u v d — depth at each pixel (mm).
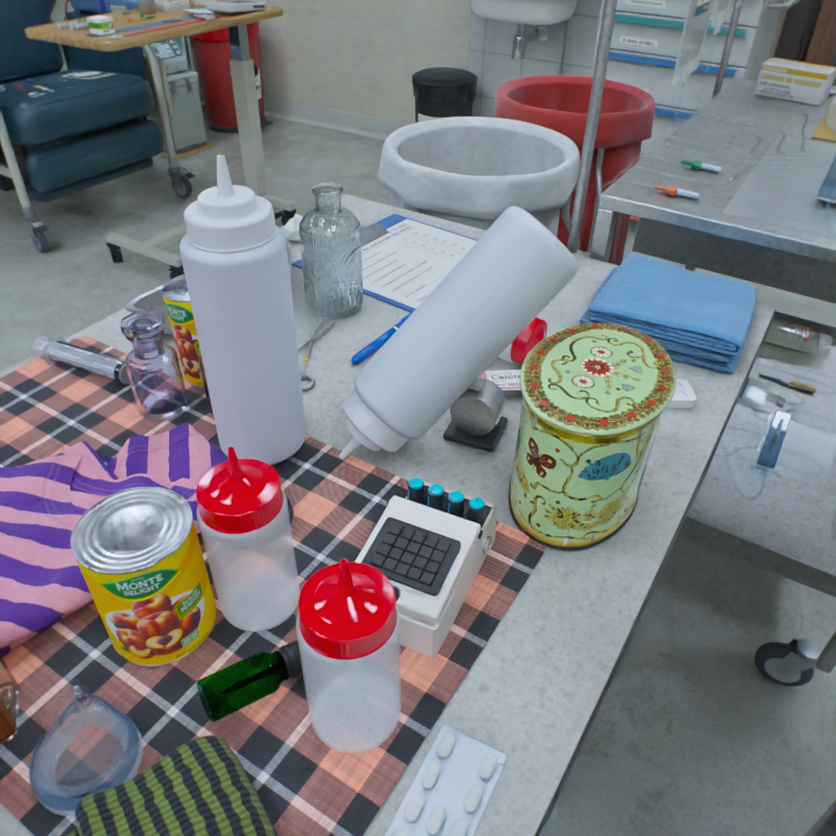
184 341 718
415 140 1390
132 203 3086
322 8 3645
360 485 637
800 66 1384
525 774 438
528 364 565
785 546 1183
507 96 1649
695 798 1145
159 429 694
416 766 441
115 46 1952
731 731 1236
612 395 532
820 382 1566
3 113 2461
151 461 644
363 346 823
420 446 684
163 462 649
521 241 572
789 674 1268
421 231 1071
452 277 601
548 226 1300
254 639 509
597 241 1011
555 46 3122
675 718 1254
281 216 2856
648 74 2555
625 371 558
